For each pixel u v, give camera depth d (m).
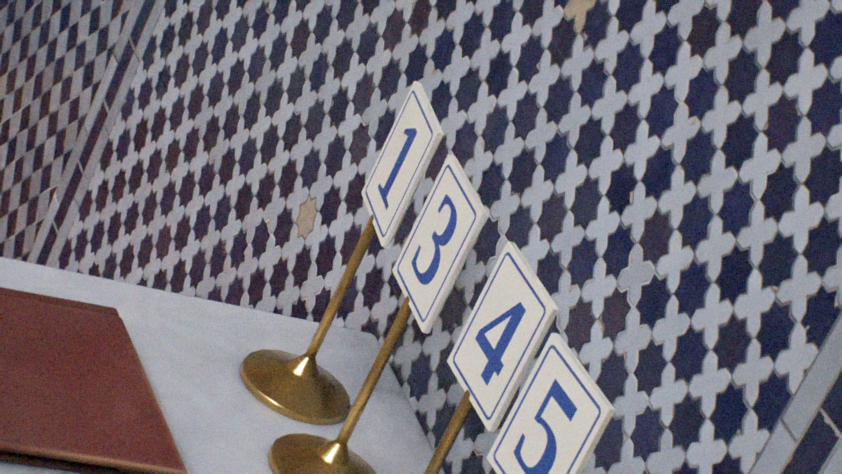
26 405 1.067
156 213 1.582
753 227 1.011
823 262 0.966
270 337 1.235
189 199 1.539
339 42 1.394
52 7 1.845
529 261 1.162
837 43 0.986
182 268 1.527
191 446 1.116
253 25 1.506
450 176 1.090
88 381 1.105
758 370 0.989
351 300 1.316
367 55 1.359
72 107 1.762
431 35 1.296
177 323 1.208
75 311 1.153
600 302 1.101
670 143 1.077
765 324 0.991
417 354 1.240
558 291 1.134
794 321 0.975
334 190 1.361
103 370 1.118
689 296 1.041
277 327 1.247
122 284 1.218
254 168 1.462
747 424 0.988
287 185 1.416
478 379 1.042
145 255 1.584
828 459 0.939
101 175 1.683
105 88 1.710
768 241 1.000
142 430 1.088
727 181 1.034
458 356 1.060
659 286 1.063
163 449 1.082
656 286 1.065
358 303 1.308
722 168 1.039
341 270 1.334
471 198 1.068
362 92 1.355
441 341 1.221
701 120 1.060
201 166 1.533
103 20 1.741
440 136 1.115
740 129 1.033
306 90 1.419
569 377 0.970
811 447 0.949
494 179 1.207
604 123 1.128
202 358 1.189
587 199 1.128
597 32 1.150
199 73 1.566
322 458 1.130
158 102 1.618
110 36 1.722
